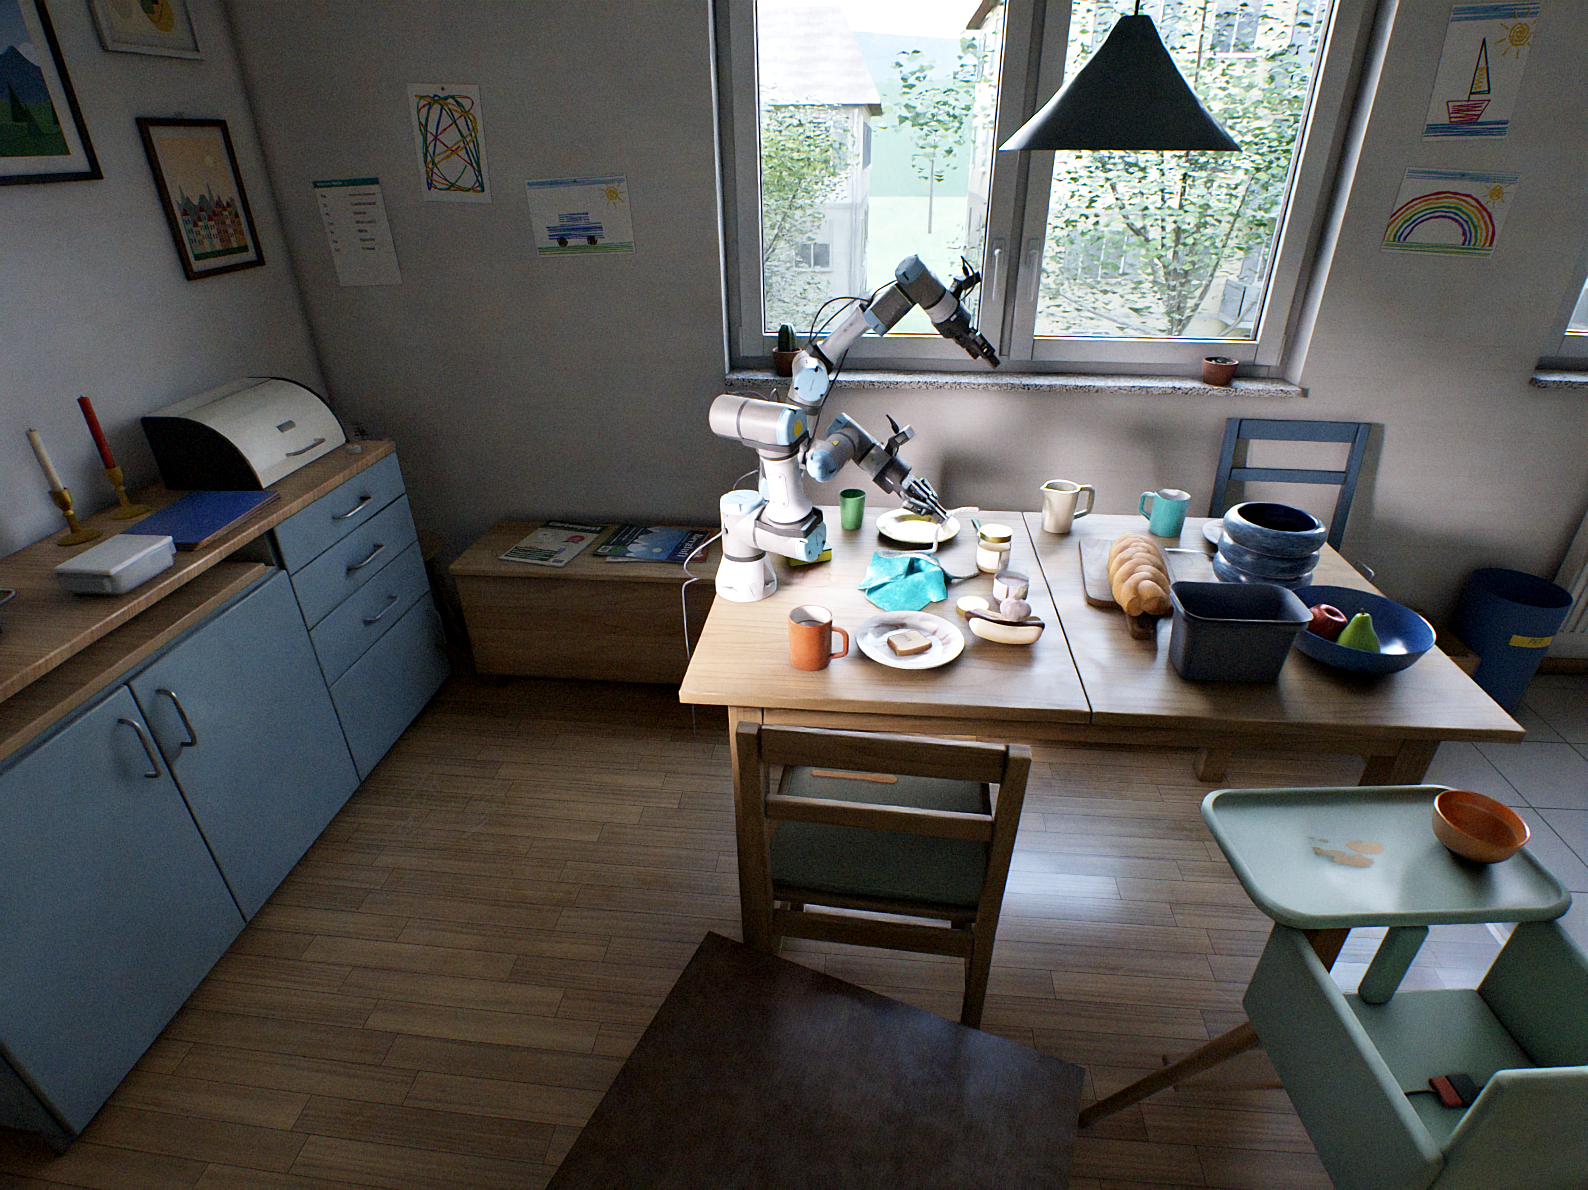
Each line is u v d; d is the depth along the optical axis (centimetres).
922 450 258.6
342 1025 166.6
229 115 221.6
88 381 185.1
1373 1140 85.3
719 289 241.2
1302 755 237.7
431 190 235.4
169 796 158.3
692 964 128.9
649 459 269.4
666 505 276.8
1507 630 238.9
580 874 202.0
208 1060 159.6
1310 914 100.5
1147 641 154.6
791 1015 121.1
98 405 187.9
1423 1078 101.0
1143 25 121.7
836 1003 122.7
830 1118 107.8
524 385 261.4
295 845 195.3
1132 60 120.9
